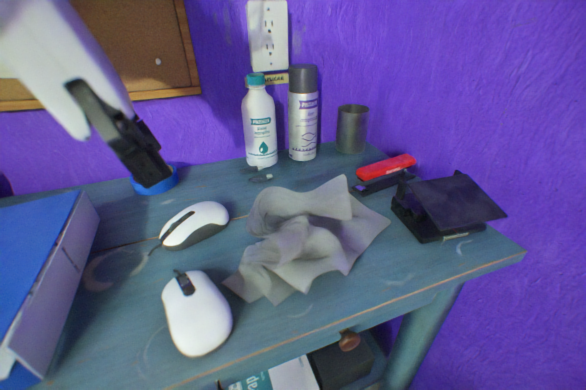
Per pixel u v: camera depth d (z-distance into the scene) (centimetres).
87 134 21.6
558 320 43.0
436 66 53.3
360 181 50.4
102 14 44.8
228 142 64.8
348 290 34.4
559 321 42.9
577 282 39.7
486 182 48.5
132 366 27.7
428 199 39.8
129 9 45.5
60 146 53.5
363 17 60.6
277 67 55.9
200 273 33.8
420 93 58.3
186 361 27.9
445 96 52.8
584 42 34.3
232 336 29.8
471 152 50.0
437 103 54.8
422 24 54.5
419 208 43.1
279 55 54.8
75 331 30.9
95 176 58.4
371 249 40.1
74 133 21.2
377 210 47.7
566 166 37.9
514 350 50.7
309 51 60.3
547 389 47.1
